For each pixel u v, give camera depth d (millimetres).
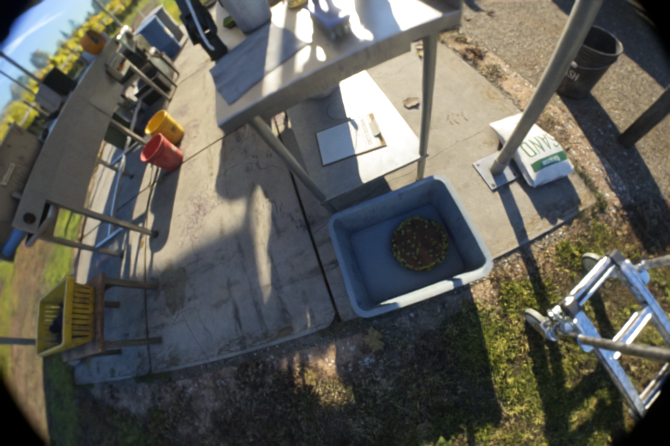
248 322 1169
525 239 912
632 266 521
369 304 934
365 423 833
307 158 1097
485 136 1143
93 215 1196
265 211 1399
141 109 2670
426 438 742
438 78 1381
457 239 945
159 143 1828
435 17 385
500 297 848
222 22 734
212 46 552
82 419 1242
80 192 1148
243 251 1343
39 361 1749
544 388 672
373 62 573
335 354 987
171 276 1457
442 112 1278
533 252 889
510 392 717
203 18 495
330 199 982
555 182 944
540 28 1292
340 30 431
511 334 798
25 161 848
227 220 1471
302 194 1361
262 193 1460
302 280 1167
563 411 607
